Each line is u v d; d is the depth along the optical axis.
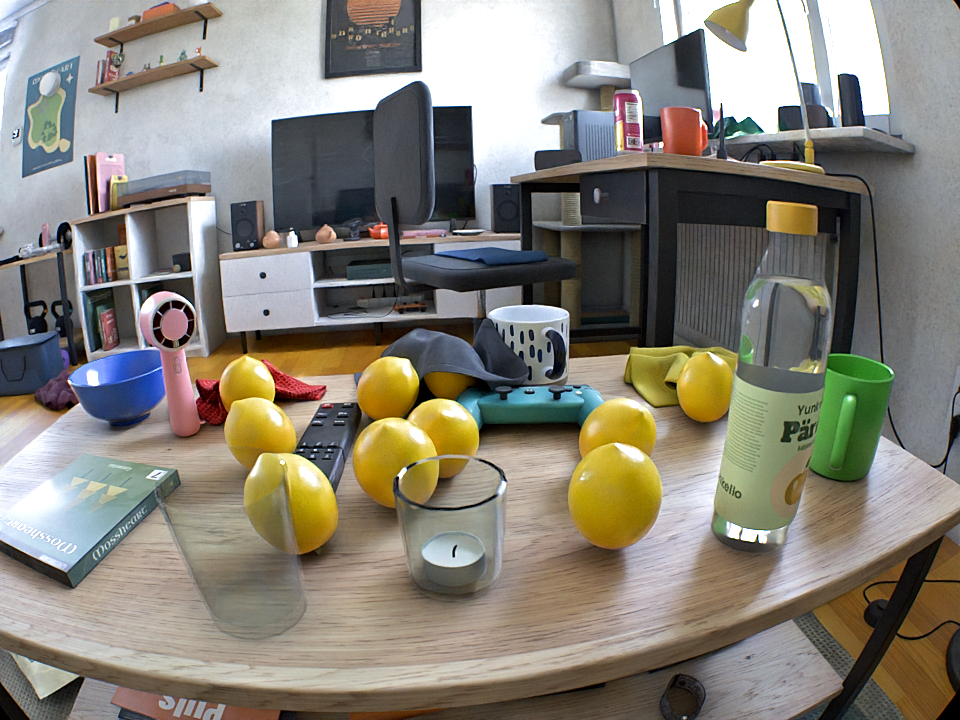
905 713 0.406
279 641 0.256
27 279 2.459
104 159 2.122
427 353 0.587
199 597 0.283
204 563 0.319
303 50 2.390
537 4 2.454
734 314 1.659
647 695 0.470
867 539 0.294
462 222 2.739
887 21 0.778
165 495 0.397
